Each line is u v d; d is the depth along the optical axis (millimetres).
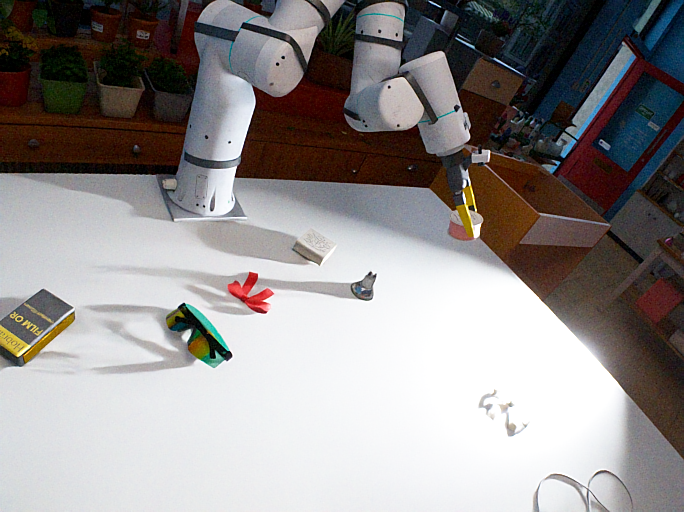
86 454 459
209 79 727
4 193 703
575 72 4166
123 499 440
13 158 1203
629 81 4856
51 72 1140
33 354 508
